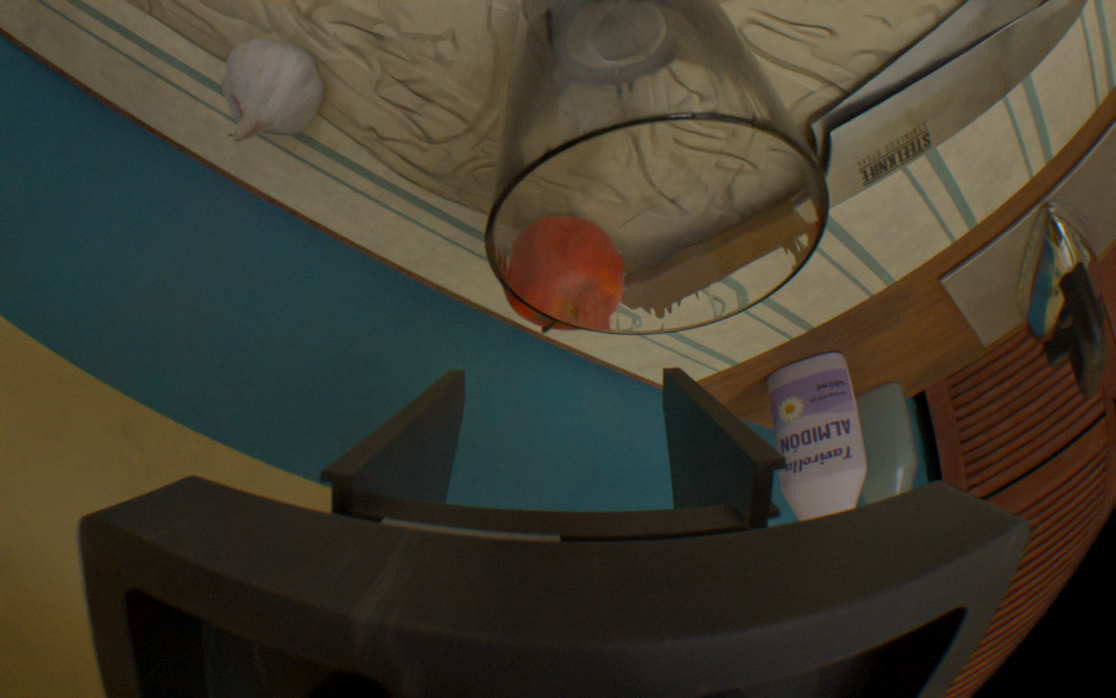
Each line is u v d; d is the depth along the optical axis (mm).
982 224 203
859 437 253
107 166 324
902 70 157
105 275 277
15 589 139
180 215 329
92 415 223
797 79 186
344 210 322
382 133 270
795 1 167
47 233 274
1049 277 157
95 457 209
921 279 247
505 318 383
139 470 216
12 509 167
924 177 190
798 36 175
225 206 350
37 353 228
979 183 177
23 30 301
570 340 360
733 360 334
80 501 189
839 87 181
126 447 220
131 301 276
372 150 280
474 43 222
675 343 333
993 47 127
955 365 300
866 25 161
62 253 271
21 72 331
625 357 360
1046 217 163
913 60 153
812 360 326
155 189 332
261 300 318
